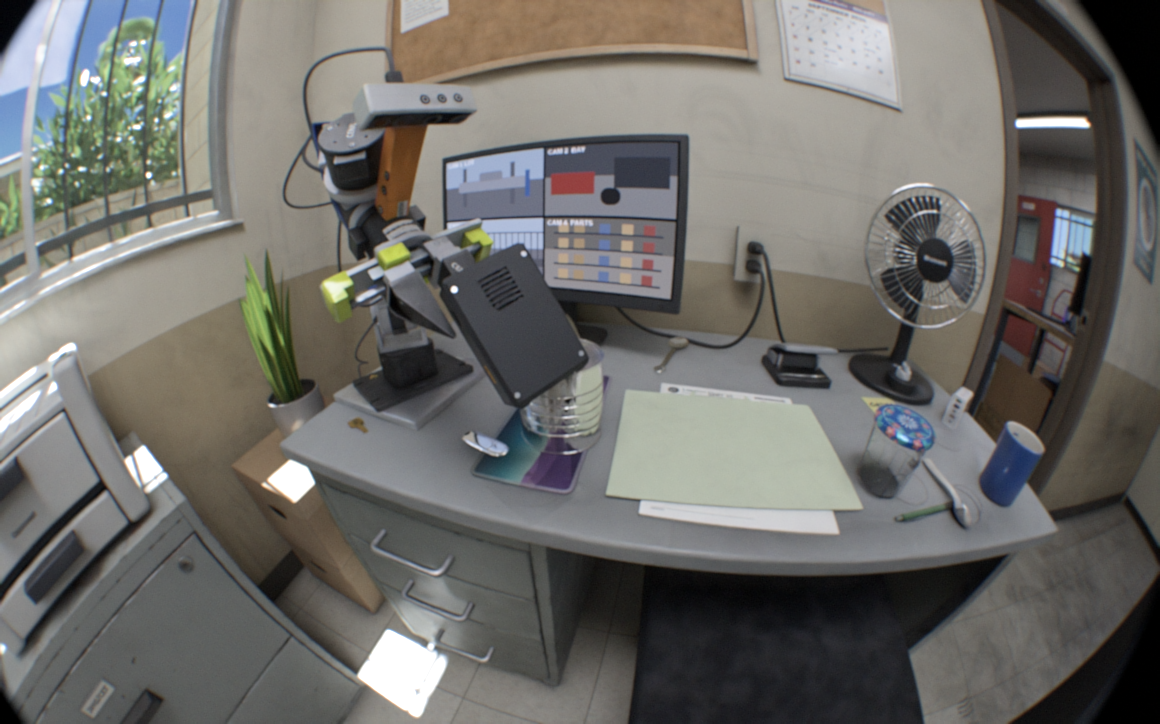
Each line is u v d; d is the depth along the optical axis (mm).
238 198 652
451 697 650
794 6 388
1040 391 654
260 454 736
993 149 321
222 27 378
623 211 553
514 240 659
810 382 536
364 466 406
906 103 400
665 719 307
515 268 258
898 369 485
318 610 821
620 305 614
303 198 868
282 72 621
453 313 264
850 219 582
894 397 479
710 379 585
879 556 239
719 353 680
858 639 332
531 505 356
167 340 531
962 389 384
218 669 282
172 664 204
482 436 444
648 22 507
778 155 580
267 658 390
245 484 697
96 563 159
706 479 367
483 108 699
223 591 345
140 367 461
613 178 539
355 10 600
